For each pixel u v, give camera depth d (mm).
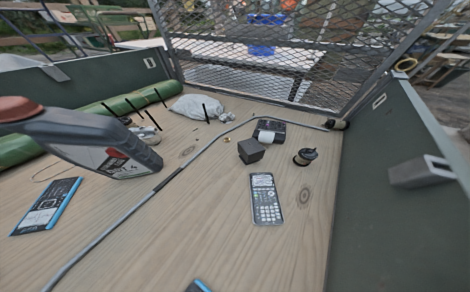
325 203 424
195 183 469
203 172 502
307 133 671
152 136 548
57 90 603
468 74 2907
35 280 297
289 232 367
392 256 207
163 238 354
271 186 449
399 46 468
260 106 861
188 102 724
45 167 507
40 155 552
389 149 330
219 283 296
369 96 588
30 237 353
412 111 326
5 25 5040
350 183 405
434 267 162
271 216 383
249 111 816
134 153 379
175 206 413
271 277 304
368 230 268
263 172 488
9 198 425
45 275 303
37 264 316
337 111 767
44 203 402
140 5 7410
